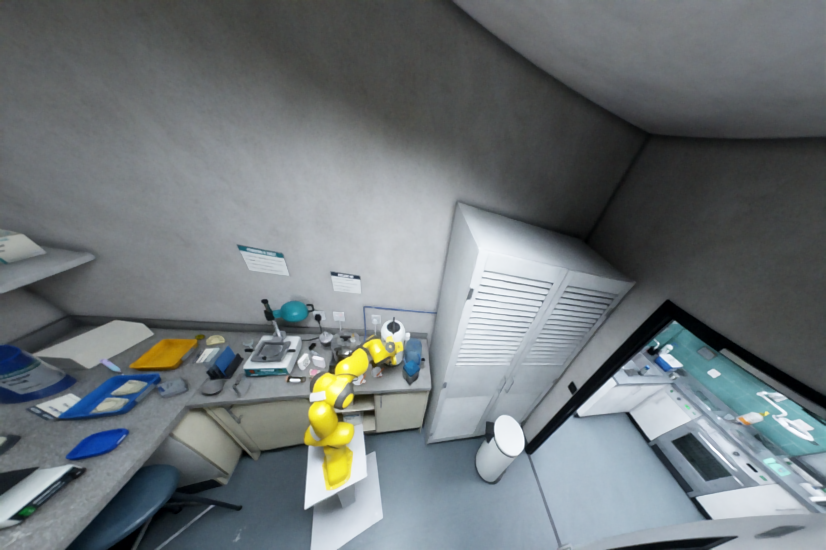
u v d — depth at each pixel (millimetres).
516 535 2159
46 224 1242
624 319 1651
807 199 1068
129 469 1169
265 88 1052
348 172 1269
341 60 1040
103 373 1379
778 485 2559
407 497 2076
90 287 1409
